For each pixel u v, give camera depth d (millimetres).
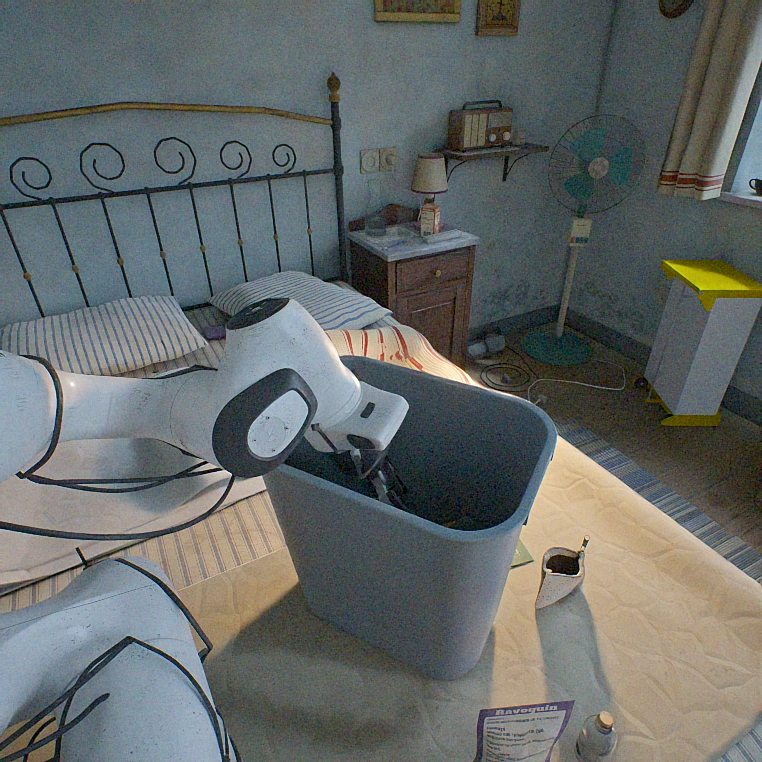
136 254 1814
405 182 2185
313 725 713
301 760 678
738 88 1823
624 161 2213
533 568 926
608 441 2127
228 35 1643
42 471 1142
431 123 2116
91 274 1776
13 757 333
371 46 1865
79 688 390
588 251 2754
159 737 360
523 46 2152
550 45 2210
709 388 2094
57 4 1422
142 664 400
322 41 1780
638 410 2308
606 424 2224
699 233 2215
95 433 490
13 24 1399
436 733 703
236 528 1015
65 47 1471
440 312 2149
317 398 534
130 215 1748
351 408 560
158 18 1540
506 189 2457
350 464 600
